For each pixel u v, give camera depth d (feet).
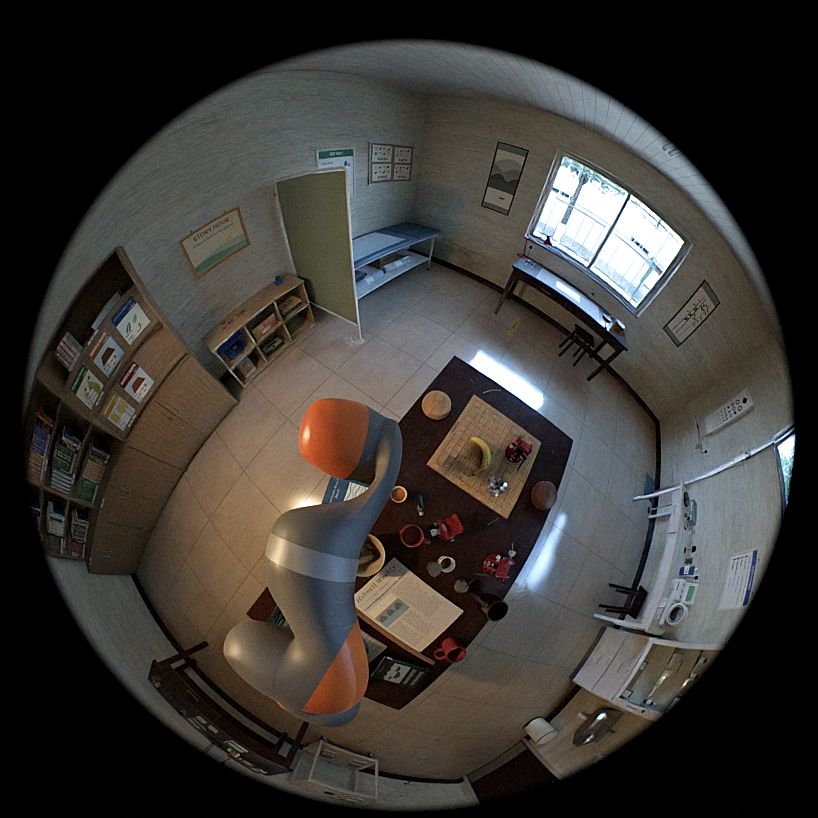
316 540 0.743
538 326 8.349
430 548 2.596
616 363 7.308
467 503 2.867
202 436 4.804
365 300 7.905
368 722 2.157
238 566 3.924
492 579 2.444
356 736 1.711
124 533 2.219
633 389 7.315
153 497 3.438
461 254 8.566
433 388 3.548
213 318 4.314
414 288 8.479
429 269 9.355
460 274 9.431
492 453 3.121
